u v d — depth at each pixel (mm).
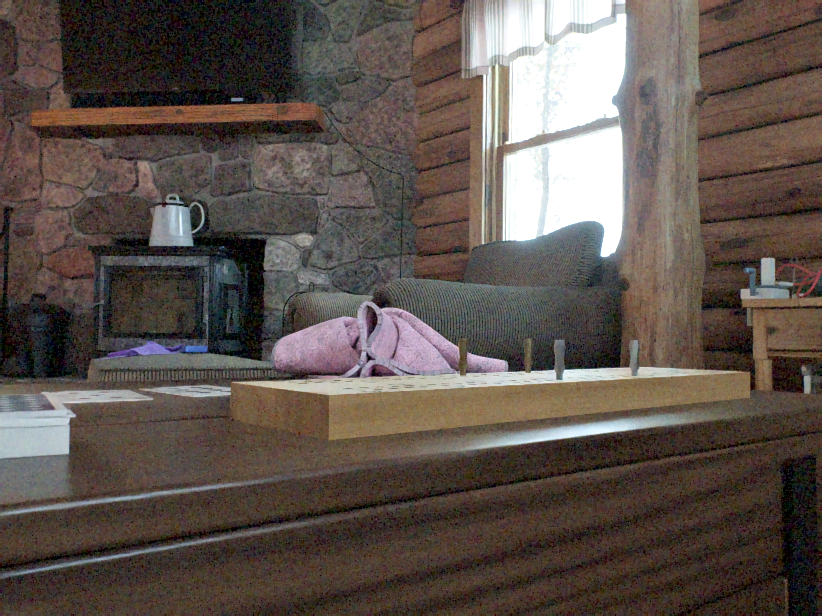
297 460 289
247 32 3914
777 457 493
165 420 414
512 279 2774
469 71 3498
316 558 273
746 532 466
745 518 465
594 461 374
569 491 361
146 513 235
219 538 250
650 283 2119
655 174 2124
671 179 2115
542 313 2235
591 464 372
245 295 4178
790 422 505
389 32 3986
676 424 424
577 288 2398
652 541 403
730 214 2562
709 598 438
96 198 4161
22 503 215
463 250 3664
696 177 2165
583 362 2353
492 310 2163
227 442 334
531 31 3216
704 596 434
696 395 560
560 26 3066
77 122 3944
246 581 255
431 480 307
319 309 2891
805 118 2382
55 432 295
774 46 2445
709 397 572
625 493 389
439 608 309
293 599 266
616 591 383
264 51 3913
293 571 267
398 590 296
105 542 227
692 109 2132
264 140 4053
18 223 4210
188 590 242
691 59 2155
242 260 4084
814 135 2334
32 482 242
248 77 3937
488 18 3356
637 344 532
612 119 2996
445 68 3773
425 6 3914
